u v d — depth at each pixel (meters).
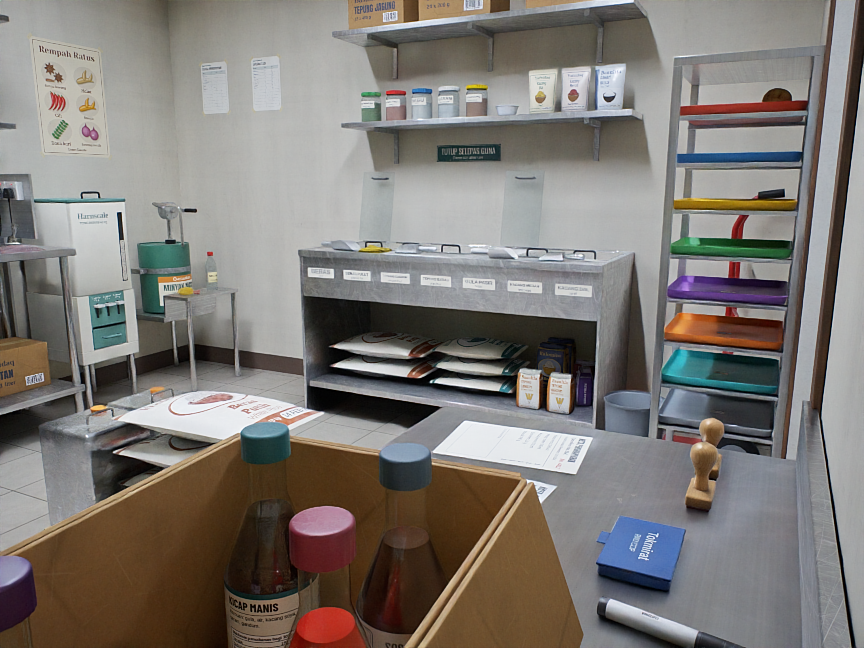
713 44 2.950
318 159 3.959
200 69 4.229
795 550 0.738
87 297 3.455
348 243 3.330
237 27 4.049
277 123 4.043
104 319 3.555
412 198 3.732
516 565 0.377
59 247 3.220
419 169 3.682
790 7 2.801
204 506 0.480
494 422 1.137
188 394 2.180
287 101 3.984
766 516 0.814
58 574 0.374
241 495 0.517
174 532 0.454
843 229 0.869
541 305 2.858
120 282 3.621
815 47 1.802
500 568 0.359
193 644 0.480
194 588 0.477
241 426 1.935
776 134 2.904
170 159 4.387
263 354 4.413
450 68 3.502
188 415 2.000
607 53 3.150
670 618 0.622
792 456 1.941
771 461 0.977
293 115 3.983
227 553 0.507
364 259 3.209
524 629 0.365
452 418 1.157
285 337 4.306
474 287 2.980
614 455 0.998
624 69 3.013
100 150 3.935
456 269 3.004
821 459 0.753
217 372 4.370
